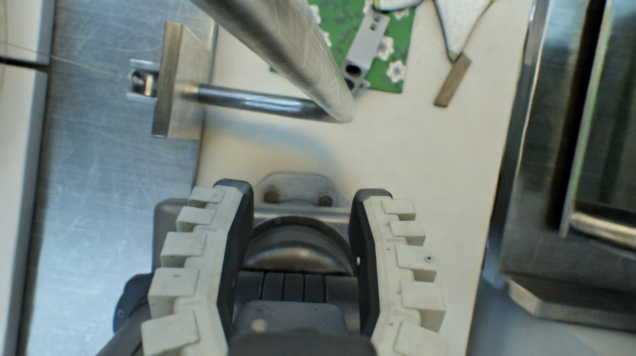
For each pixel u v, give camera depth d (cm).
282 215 38.2
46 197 52.4
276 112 47.7
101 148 52.2
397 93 56.3
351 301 27.8
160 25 51.3
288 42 12.2
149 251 53.4
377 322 11.7
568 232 55.1
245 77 55.5
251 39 11.1
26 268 53.0
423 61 56.1
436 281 58.5
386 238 14.1
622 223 47.4
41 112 50.9
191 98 46.1
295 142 56.3
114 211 52.8
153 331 10.8
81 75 51.4
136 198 52.8
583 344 44.6
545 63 56.7
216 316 11.4
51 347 53.8
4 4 47.8
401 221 14.7
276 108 47.4
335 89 22.9
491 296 64.6
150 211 53.0
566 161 57.9
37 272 53.1
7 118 48.8
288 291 28.0
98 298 53.6
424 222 57.8
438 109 56.7
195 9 51.3
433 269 13.1
